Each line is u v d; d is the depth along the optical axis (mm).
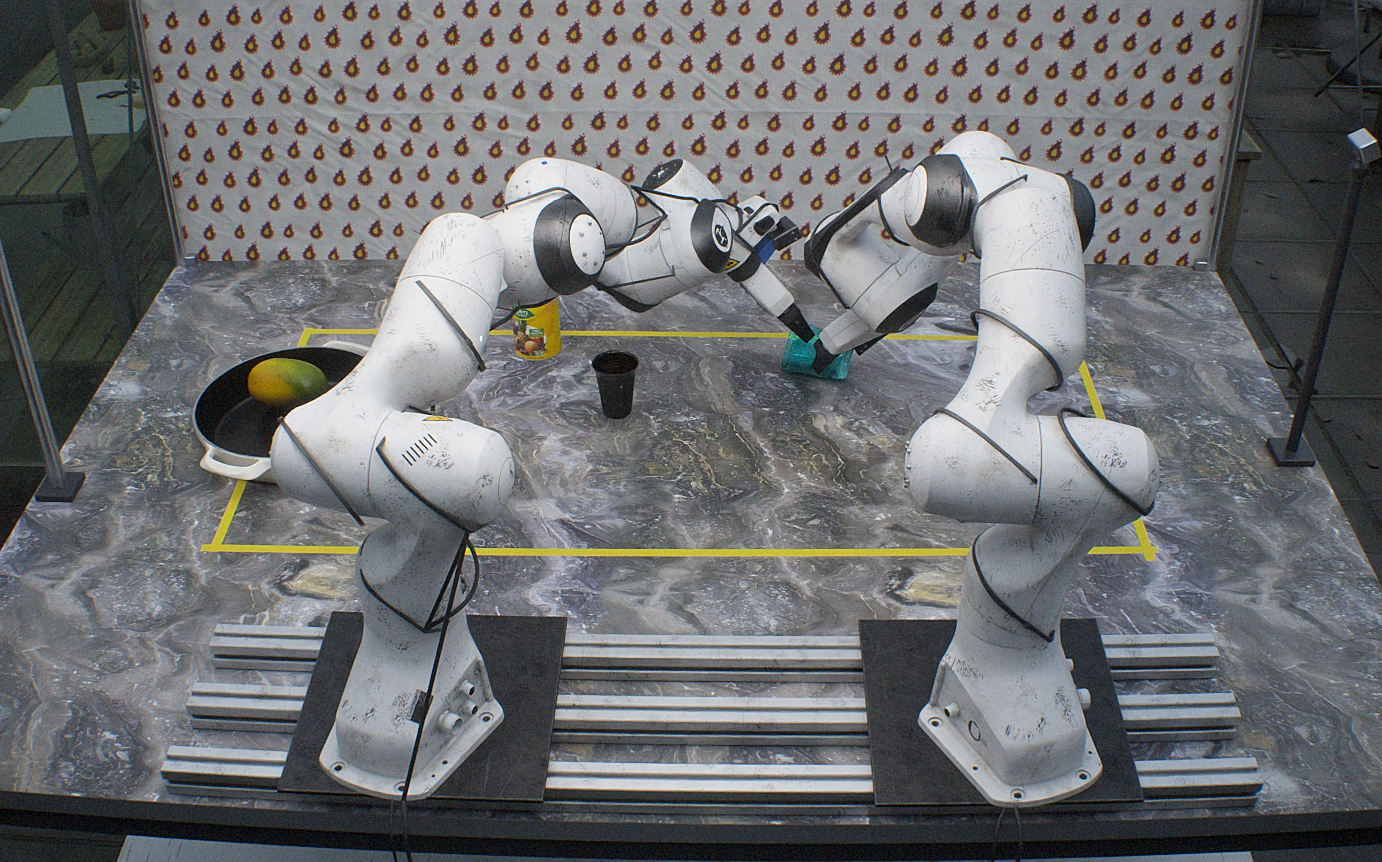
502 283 1637
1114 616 1844
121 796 1594
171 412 2240
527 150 2520
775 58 2418
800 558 1948
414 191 2567
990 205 1547
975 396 1452
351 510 1444
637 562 1944
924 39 2391
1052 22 2367
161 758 1645
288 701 1672
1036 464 1416
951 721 1616
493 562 1944
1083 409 2233
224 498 2059
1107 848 1610
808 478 2094
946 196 1564
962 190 1557
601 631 1833
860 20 2376
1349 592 1870
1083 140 2483
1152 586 1891
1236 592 1876
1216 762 1579
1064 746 1531
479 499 1425
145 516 2023
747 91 2452
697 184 2032
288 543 1976
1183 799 1567
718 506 2042
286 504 2047
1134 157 2498
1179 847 1610
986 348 1479
